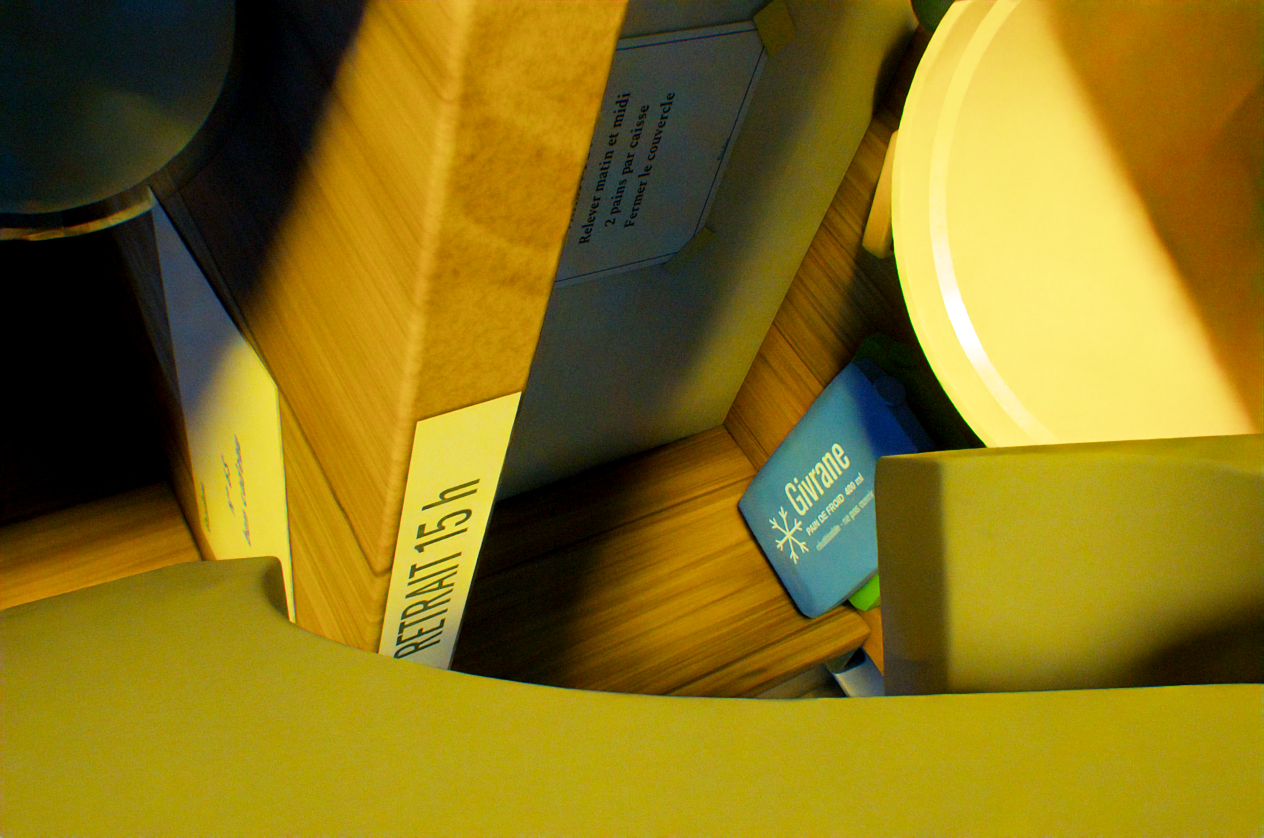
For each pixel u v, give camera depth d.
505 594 0.728
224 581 0.068
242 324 0.236
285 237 0.193
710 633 0.747
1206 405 0.389
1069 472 0.079
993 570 0.087
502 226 0.148
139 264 0.316
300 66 0.164
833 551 0.678
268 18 0.170
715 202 0.634
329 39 0.152
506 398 0.179
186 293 0.270
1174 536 0.071
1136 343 0.408
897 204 0.378
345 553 0.218
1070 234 0.413
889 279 0.674
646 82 0.530
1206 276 0.436
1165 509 0.071
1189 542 0.070
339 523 0.216
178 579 0.078
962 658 0.093
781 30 0.548
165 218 0.267
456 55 0.124
